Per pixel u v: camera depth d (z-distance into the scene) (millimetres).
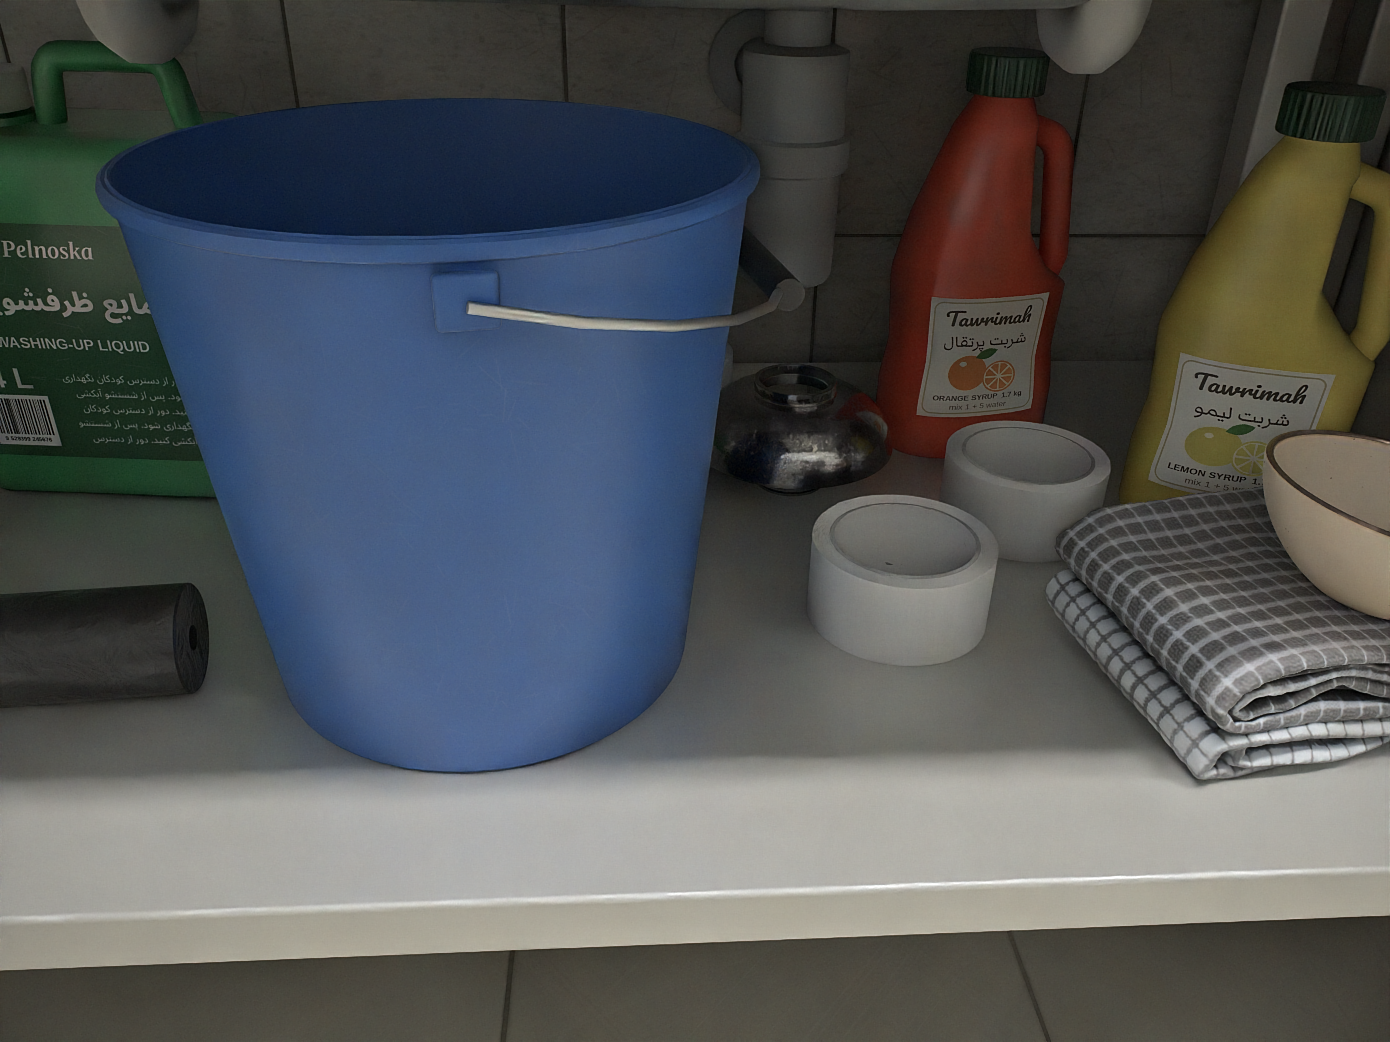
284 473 433
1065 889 471
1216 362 657
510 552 449
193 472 719
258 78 845
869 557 663
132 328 672
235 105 853
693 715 557
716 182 537
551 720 511
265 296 386
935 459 808
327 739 532
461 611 461
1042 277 757
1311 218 617
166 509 724
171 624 534
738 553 691
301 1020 632
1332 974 671
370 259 368
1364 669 508
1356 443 579
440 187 608
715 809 501
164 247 397
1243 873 475
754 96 671
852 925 474
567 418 425
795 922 470
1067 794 514
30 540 688
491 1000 645
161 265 405
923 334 765
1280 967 675
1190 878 473
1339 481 581
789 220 696
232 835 482
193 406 451
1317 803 512
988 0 554
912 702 569
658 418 458
